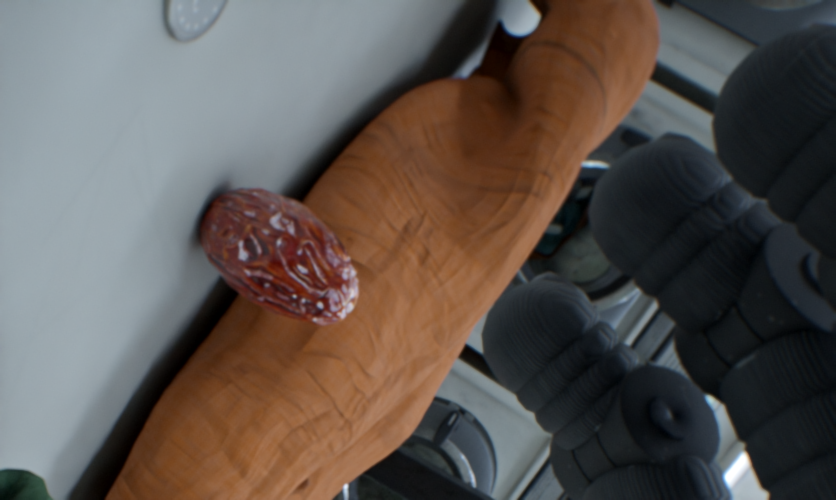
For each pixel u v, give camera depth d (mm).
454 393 2177
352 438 329
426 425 2136
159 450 290
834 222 75
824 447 85
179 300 284
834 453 84
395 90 338
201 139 233
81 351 248
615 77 327
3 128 166
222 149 246
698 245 92
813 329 87
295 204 253
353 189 295
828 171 74
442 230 307
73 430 275
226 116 237
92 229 214
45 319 221
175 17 188
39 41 161
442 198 313
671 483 101
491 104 344
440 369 461
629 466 103
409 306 307
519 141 321
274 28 230
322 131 300
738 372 92
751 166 79
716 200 92
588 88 318
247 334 290
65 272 215
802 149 75
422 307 312
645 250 95
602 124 334
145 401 312
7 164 173
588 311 108
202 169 244
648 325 1999
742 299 92
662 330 1998
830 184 74
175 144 223
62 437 271
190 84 212
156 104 205
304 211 252
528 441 2141
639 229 95
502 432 2157
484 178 320
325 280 249
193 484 290
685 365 100
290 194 310
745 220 91
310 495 462
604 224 98
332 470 459
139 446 295
